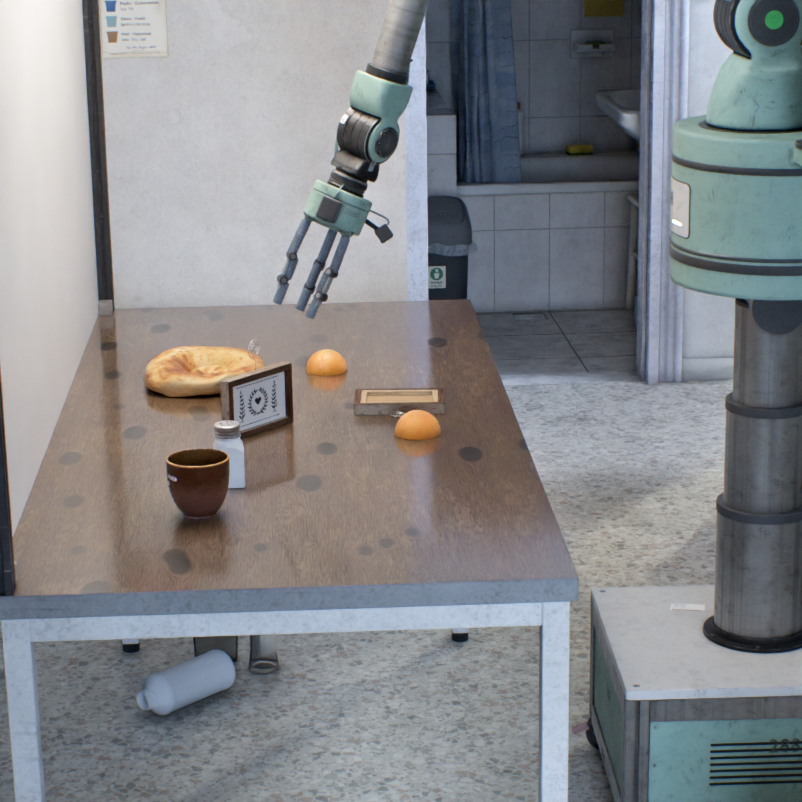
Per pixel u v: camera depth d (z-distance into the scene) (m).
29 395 3.108
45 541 2.869
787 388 3.445
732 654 3.528
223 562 2.774
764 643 3.540
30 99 3.218
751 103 3.288
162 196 4.798
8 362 2.895
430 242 7.021
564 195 7.344
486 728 4.015
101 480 3.134
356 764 3.871
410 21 3.251
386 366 3.764
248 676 4.283
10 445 2.890
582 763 3.857
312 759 3.895
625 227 7.390
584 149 7.957
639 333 6.485
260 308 4.237
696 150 3.302
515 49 7.918
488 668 4.301
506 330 7.168
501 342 7.005
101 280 4.209
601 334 7.088
